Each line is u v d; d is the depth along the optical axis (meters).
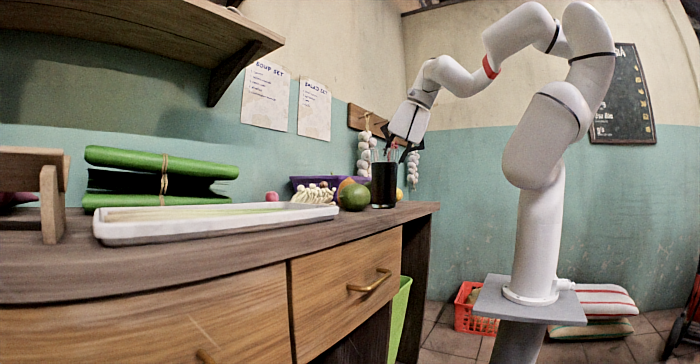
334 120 1.074
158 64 0.476
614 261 0.914
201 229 0.212
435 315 1.407
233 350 0.209
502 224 1.394
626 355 0.484
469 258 1.508
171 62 0.504
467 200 1.538
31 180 0.107
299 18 0.879
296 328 0.286
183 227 0.197
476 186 1.505
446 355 0.981
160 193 0.372
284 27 0.818
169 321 0.160
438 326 1.269
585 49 0.262
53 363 0.062
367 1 1.347
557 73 1.161
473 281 1.478
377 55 1.426
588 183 1.067
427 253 0.830
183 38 0.422
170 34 0.396
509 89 1.366
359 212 0.509
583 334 0.752
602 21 0.215
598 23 0.220
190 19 0.364
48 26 0.196
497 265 1.393
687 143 0.554
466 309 1.430
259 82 0.741
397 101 1.650
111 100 0.390
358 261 0.408
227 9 0.404
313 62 0.957
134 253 0.146
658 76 0.669
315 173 0.974
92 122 0.357
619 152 0.931
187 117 0.559
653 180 0.764
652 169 0.770
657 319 0.544
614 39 0.858
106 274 0.119
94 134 0.363
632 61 0.790
